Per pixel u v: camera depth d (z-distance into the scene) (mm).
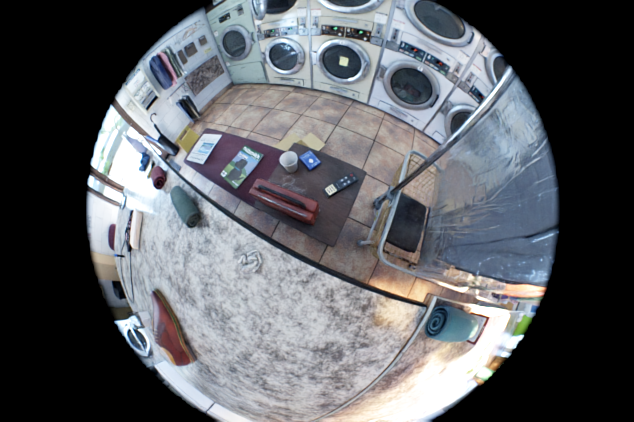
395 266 476
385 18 346
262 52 1084
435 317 215
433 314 227
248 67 1366
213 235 277
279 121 1467
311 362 209
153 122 736
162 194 303
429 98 971
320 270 266
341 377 193
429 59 569
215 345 201
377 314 242
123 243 228
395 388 161
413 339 222
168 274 242
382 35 568
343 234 1176
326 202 655
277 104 1555
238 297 247
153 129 839
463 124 164
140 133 588
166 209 290
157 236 268
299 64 1185
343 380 189
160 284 228
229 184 810
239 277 258
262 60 1232
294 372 197
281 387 174
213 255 266
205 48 659
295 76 1470
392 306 245
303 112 1502
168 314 183
